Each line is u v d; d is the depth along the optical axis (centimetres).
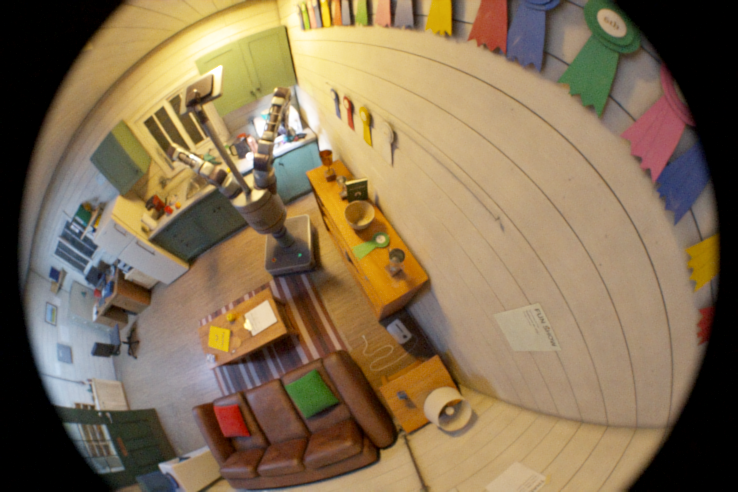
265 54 105.7
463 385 140.6
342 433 98.7
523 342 56.6
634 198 11.9
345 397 115.3
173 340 174.1
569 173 24.4
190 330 183.3
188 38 53.5
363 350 183.5
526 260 45.8
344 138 127.6
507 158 37.7
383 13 32.3
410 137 65.3
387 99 64.7
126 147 76.2
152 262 160.5
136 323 174.9
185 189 167.4
